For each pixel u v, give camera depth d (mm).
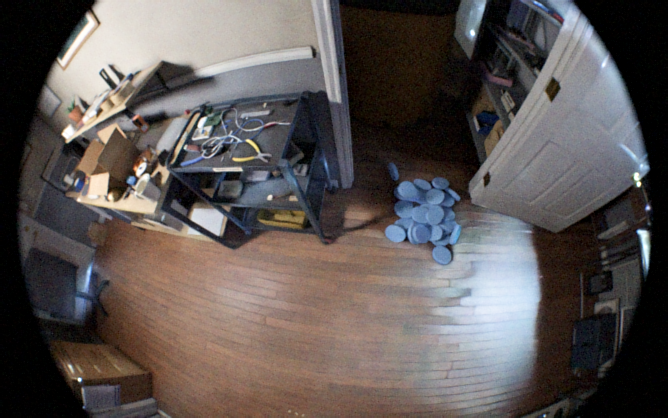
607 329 592
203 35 581
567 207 955
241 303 1349
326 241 1417
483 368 993
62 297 830
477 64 1322
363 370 1114
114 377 755
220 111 880
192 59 681
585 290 992
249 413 1027
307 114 914
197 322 1312
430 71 1268
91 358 743
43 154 838
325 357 1170
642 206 459
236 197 1078
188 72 743
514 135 879
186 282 1441
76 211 1407
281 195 1056
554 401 695
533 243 1255
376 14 940
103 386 612
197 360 1194
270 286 1380
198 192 959
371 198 1550
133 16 397
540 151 781
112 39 450
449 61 2202
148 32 498
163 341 1255
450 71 2103
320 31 584
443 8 829
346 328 1231
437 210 1331
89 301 1431
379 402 1015
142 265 1539
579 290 1012
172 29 522
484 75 1255
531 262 1205
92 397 465
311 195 1450
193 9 465
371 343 1178
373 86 1434
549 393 748
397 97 1468
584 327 788
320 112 974
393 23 956
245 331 1271
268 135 782
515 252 1258
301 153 1075
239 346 1231
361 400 1033
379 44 1108
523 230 1307
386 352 1144
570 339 880
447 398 956
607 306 751
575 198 853
